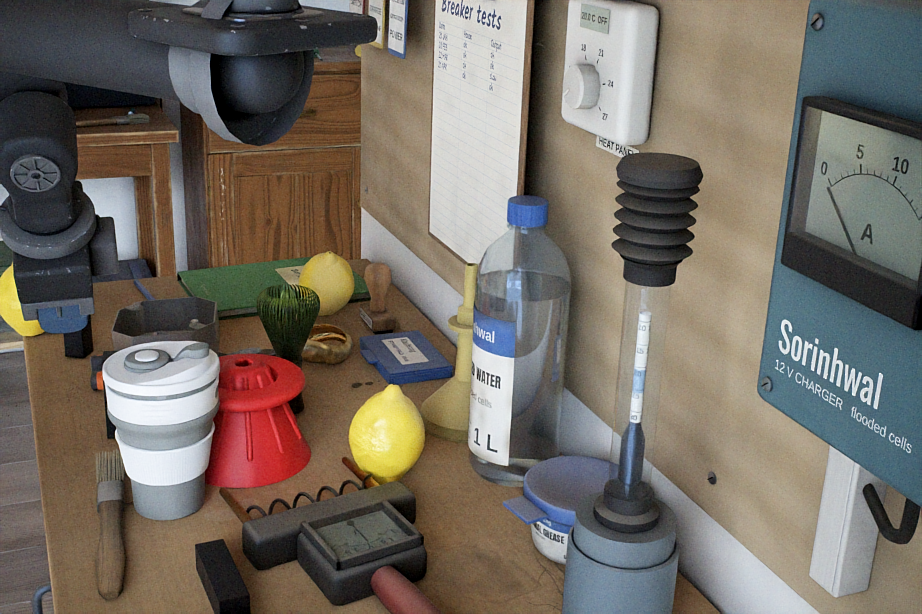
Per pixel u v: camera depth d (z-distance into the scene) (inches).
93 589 32.41
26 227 32.80
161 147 112.22
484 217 42.02
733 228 29.73
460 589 33.10
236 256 122.11
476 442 38.72
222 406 37.16
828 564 25.88
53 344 48.74
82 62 15.35
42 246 32.97
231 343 49.60
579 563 28.21
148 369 34.61
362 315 52.22
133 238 132.74
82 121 110.44
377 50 55.50
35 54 15.77
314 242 125.03
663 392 33.78
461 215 44.12
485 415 38.07
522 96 38.08
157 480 35.18
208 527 35.69
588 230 37.16
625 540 27.54
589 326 37.74
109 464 38.18
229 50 13.00
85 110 118.36
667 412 33.68
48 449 40.02
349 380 46.46
